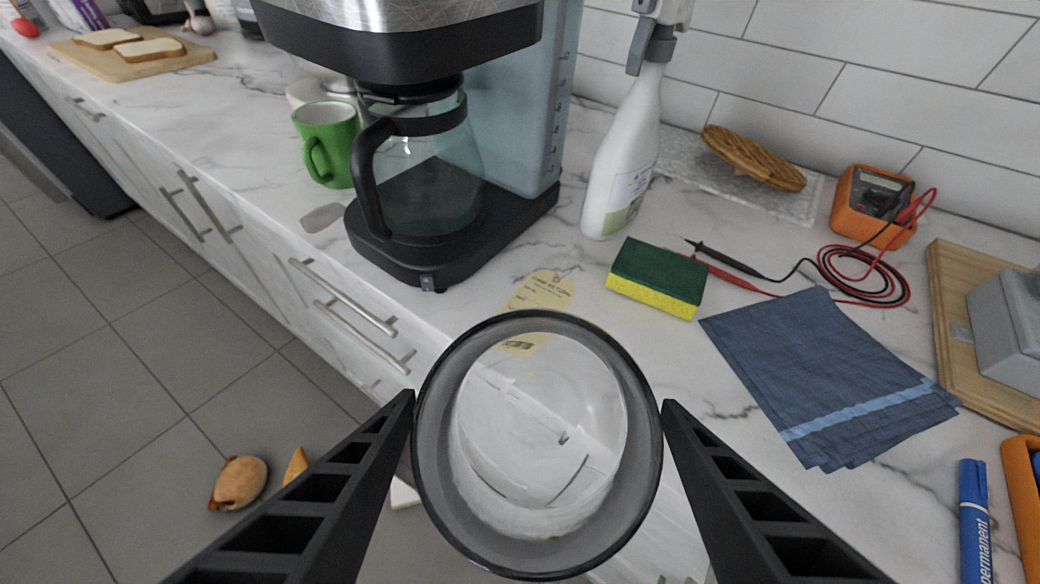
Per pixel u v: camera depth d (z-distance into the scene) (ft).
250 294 4.474
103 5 3.324
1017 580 0.870
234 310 4.905
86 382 4.145
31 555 3.121
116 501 3.409
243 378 4.276
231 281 4.786
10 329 4.538
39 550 3.145
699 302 1.261
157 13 3.158
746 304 1.410
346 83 2.130
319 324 3.107
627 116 1.286
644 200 1.841
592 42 2.409
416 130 1.079
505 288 1.399
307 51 0.857
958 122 1.705
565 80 1.300
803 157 2.122
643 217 1.746
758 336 1.293
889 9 1.627
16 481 3.472
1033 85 1.528
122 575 3.066
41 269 5.197
